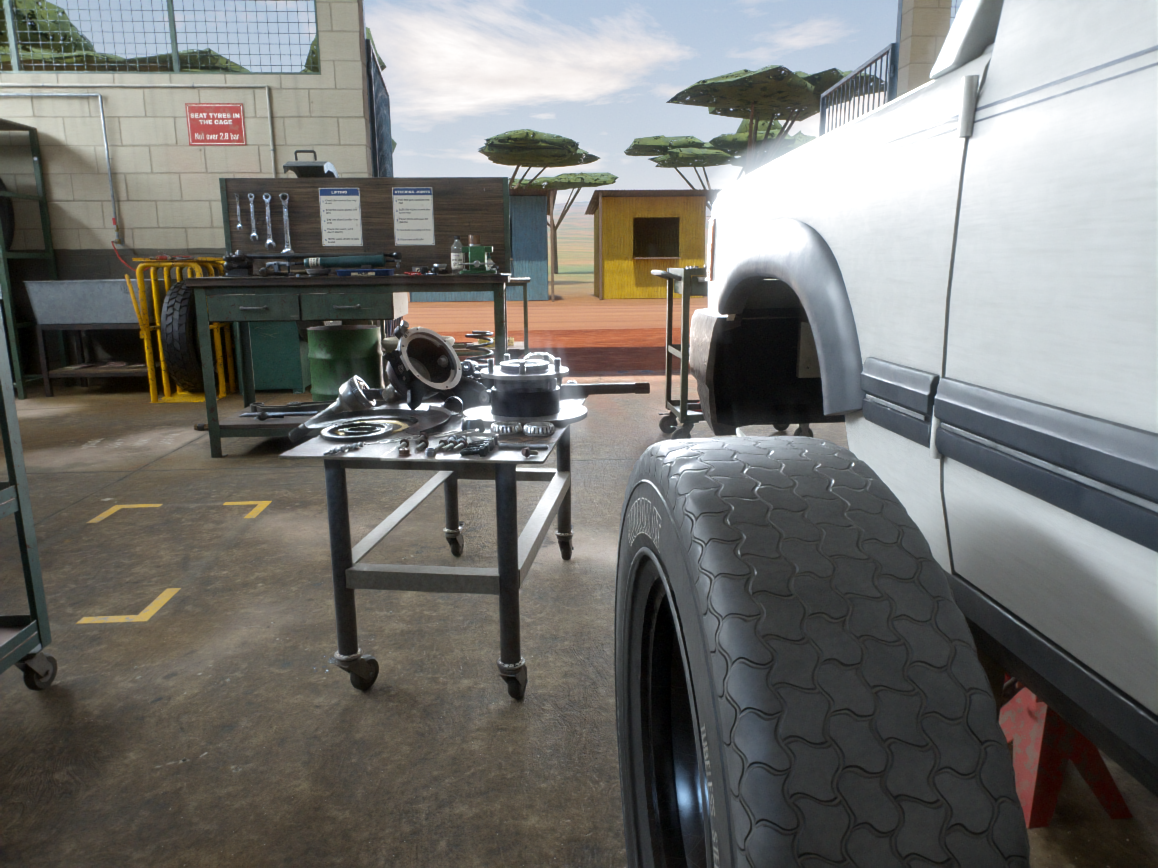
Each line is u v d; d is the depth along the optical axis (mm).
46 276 6191
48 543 2733
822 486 711
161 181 6103
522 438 1704
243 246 4266
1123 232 633
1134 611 648
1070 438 684
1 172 6020
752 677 572
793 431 4405
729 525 663
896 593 615
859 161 1135
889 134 1052
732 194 1829
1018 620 841
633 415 4908
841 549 643
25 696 1759
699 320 2051
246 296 3785
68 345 6305
